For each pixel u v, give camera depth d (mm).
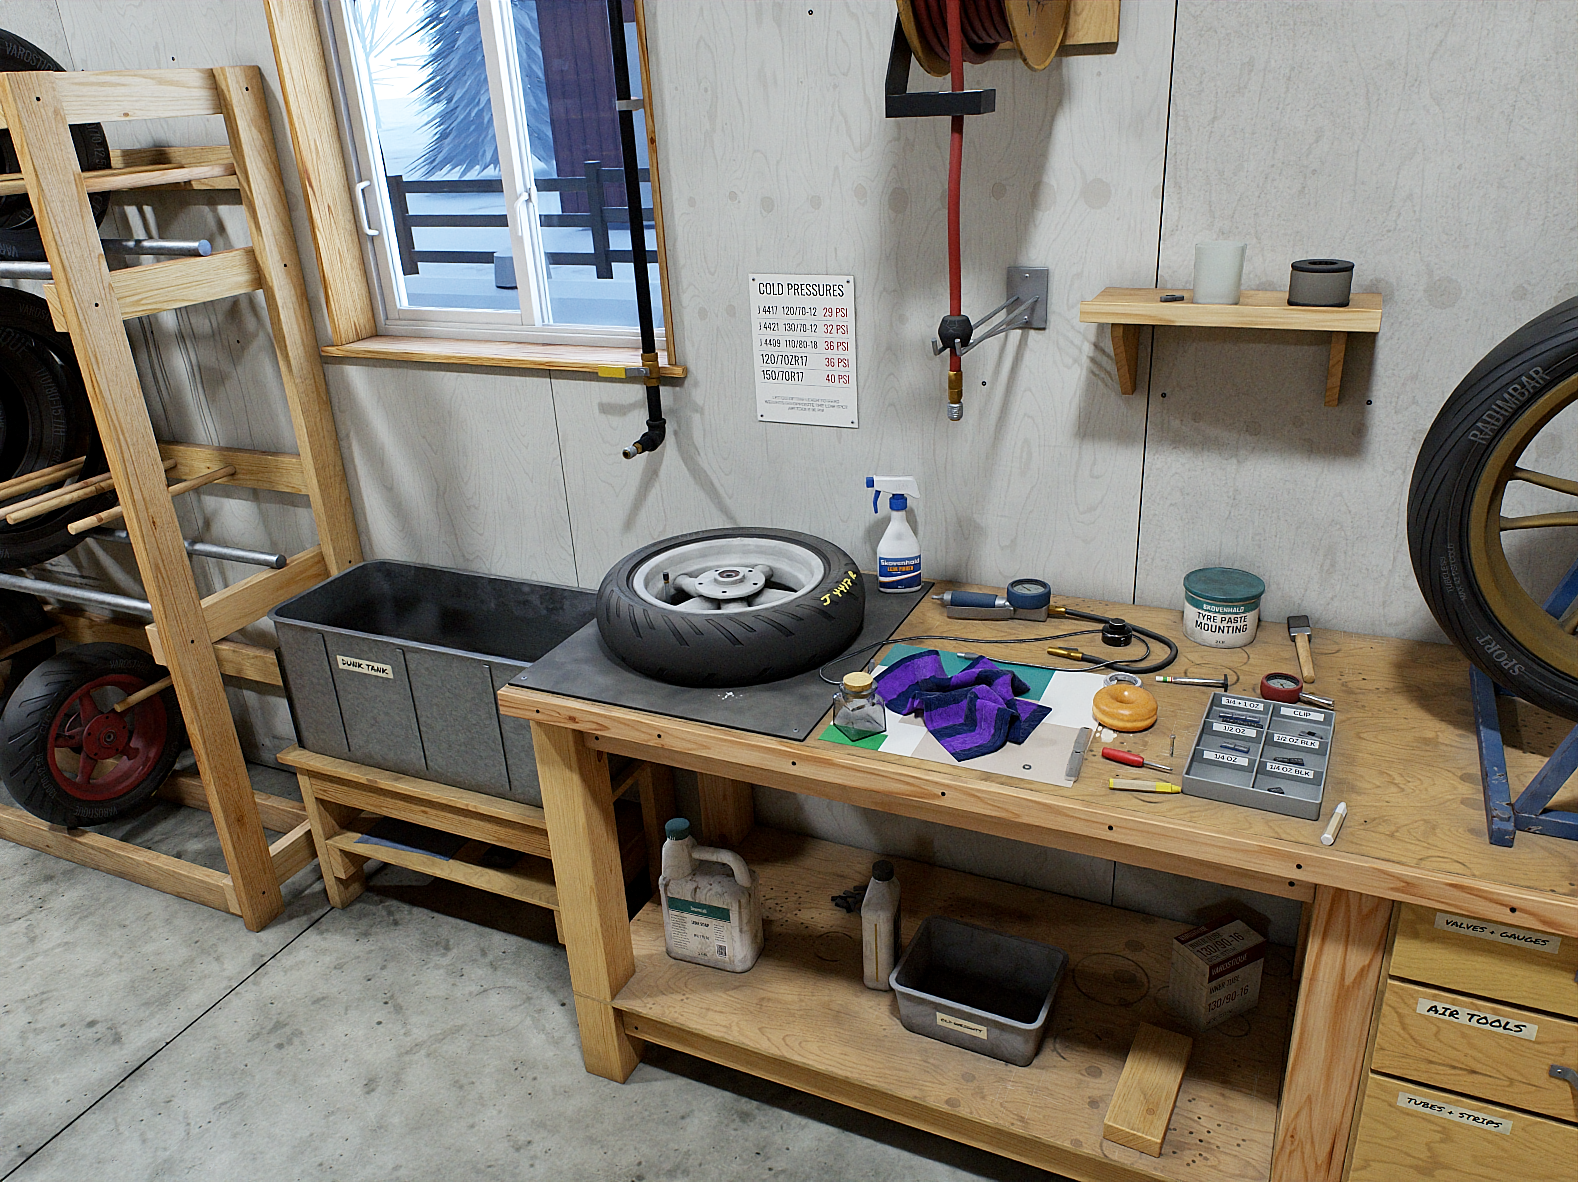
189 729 2582
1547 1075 1472
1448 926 1451
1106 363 1995
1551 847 1443
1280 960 2234
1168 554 2078
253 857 2753
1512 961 1434
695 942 2282
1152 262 1902
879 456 2241
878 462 2247
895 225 2055
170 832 3197
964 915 2398
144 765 3209
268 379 2848
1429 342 1781
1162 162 1839
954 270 1624
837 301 2151
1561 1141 1499
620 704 1885
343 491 2861
